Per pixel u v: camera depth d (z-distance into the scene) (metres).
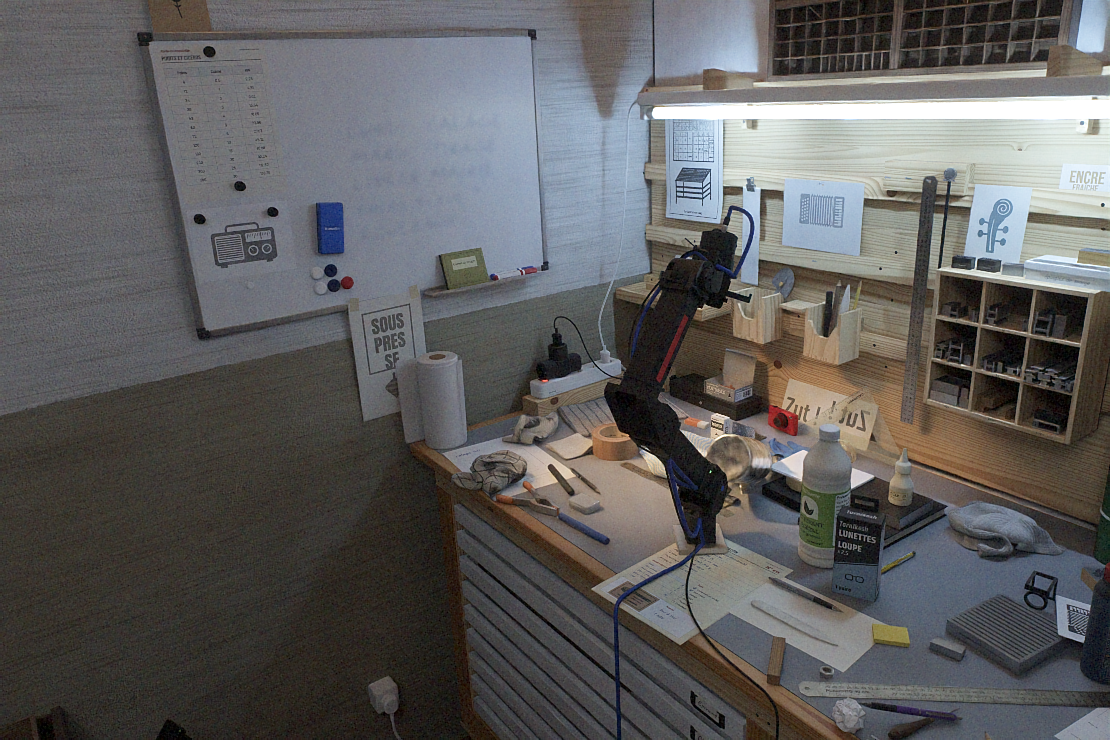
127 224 1.597
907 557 1.462
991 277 1.470
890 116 1.526
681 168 2.190
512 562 1.815
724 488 1.513
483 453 1.986
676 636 1.296
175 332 1.695
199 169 1.637
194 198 1.645
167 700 1.876
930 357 1.602
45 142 1.488
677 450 1.382
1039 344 1.467
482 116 1.973
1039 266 1.419
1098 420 1.476
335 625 2.088
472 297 2.092
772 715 1.210
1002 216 1.530
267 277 1.767
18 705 1.691
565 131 2.136
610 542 1.572
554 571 1.658
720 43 2.038
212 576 1.867
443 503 2.050
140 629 1.801
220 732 1.972
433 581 2.236
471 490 1.824
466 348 2.118
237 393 1.801
